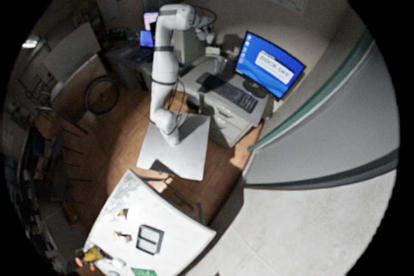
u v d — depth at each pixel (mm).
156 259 321
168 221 422
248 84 753
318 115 423
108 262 234
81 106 1001
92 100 1135
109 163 1193
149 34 793
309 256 78
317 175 288
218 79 736
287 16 344
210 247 584
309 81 563
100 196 1002
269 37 605
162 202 457
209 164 1277
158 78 335
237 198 865
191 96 1325
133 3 673
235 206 790
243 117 668
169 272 288
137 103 1565
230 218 712
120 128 1393
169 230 403
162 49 272
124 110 1511
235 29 715
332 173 210
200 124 824
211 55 771
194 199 1119
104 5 612
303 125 556
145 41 875
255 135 1445
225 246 470
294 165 490
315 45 368
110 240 322
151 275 258
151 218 419
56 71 632
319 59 422
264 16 464
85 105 1059
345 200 90
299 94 697
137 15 891
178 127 807
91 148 1241
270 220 358
